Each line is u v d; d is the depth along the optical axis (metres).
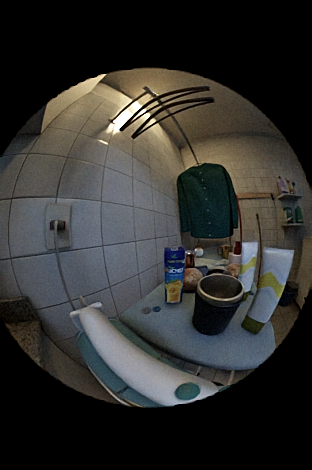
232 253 0.339
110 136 0.261
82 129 0.151
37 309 0.084
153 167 0.531
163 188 0.617
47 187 0.134
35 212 0.118
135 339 0.084
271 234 0.555
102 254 0.284
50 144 0.088
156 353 0.064
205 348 0.069
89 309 0.073
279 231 0.448
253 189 0.664
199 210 0.664
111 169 0.298
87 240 0.246
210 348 0.065
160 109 0.164
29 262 0.102
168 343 0.101
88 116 0.134
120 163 0.329
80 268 0.222
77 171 0.198
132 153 0.381
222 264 0.378
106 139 0.251
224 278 0.151
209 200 0.600
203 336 0.097
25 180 0.070
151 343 0.108
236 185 0.829
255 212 0.709
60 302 0.150
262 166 0.435
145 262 0.449
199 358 0.053
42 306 0.101
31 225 0.111
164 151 0.706
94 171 0.245
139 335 0.129
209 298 0.104
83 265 0.230
